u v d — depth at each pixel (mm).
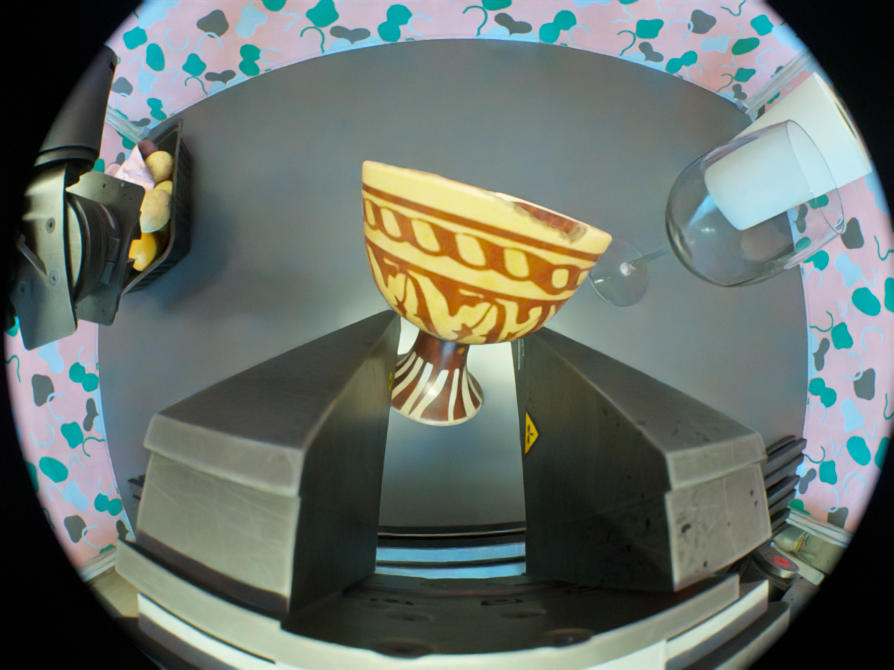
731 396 276
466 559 226
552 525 63
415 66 302
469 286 66
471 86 299
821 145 101
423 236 62
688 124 301
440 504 269
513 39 306
